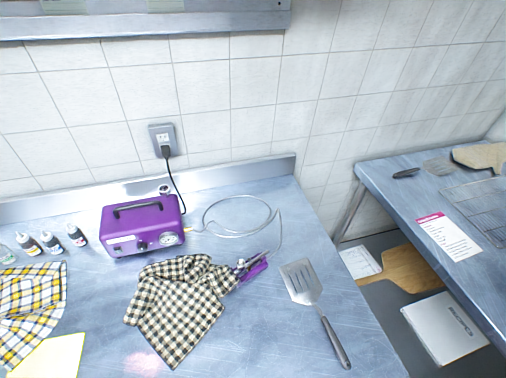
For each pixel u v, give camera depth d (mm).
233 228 912
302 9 699
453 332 1323
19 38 560
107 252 775
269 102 867
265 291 766
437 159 1202
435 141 1282
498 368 1253
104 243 735
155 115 788
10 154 746
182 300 698
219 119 859
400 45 858
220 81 772
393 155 1264
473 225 954
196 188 1015
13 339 654
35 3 538
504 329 724
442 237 924
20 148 743
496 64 1039
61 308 708
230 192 1027
